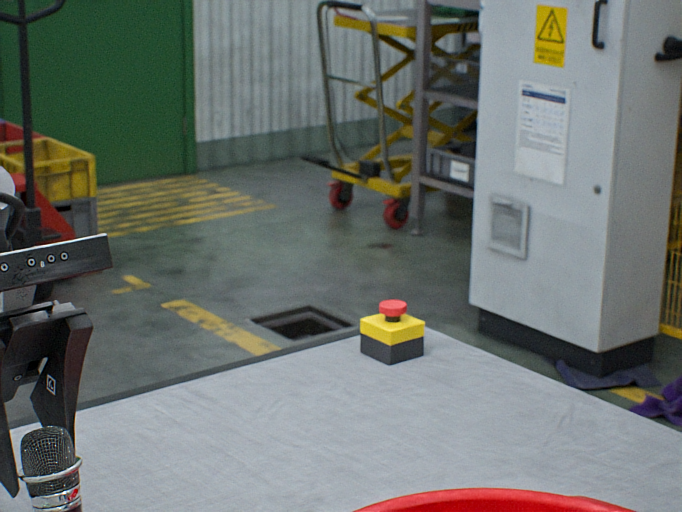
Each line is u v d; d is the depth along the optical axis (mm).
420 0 5388
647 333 4201
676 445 1628
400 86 7470
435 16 5817
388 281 5044
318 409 1718
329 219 5896
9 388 991
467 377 1832
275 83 6919
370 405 1733
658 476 1545
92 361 4200
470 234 5696
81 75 6199
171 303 4754
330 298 4838
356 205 6141
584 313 4076
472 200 6266
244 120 6844
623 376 4105
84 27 6149
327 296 4860
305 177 6664
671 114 4004
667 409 3851
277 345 4364
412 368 1861
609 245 3971
